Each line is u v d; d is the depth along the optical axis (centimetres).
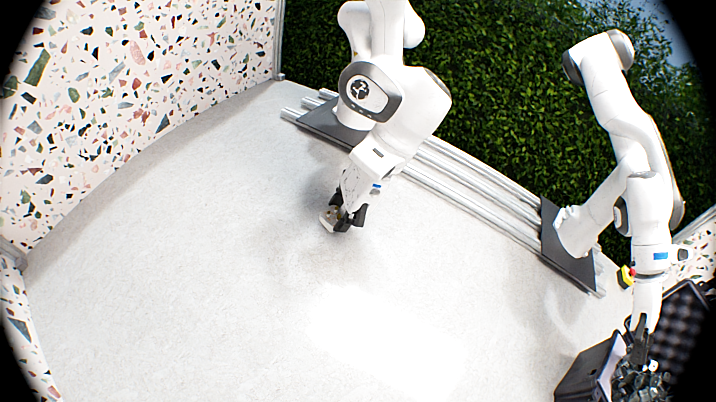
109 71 39.1
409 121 37.8
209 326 38.7
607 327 47.2
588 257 61.1
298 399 33.9
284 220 57.2
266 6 74.9
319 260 52.4
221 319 40.3
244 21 71.8
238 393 32.1
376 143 42.0
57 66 24.7
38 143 27.4
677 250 18.1
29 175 27.2
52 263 32.1
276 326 41.9
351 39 61.4
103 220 45.2
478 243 62.2
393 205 65.7
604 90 29.8
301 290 47.5
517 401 35.2
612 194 43.9
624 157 38.5
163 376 29.5
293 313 44.2
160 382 28.5
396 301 49.1
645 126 24.9
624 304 53.5
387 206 65.1
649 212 22.0
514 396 36.1
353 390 36.5
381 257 55.3
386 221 62.0
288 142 75.3
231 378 33.6
